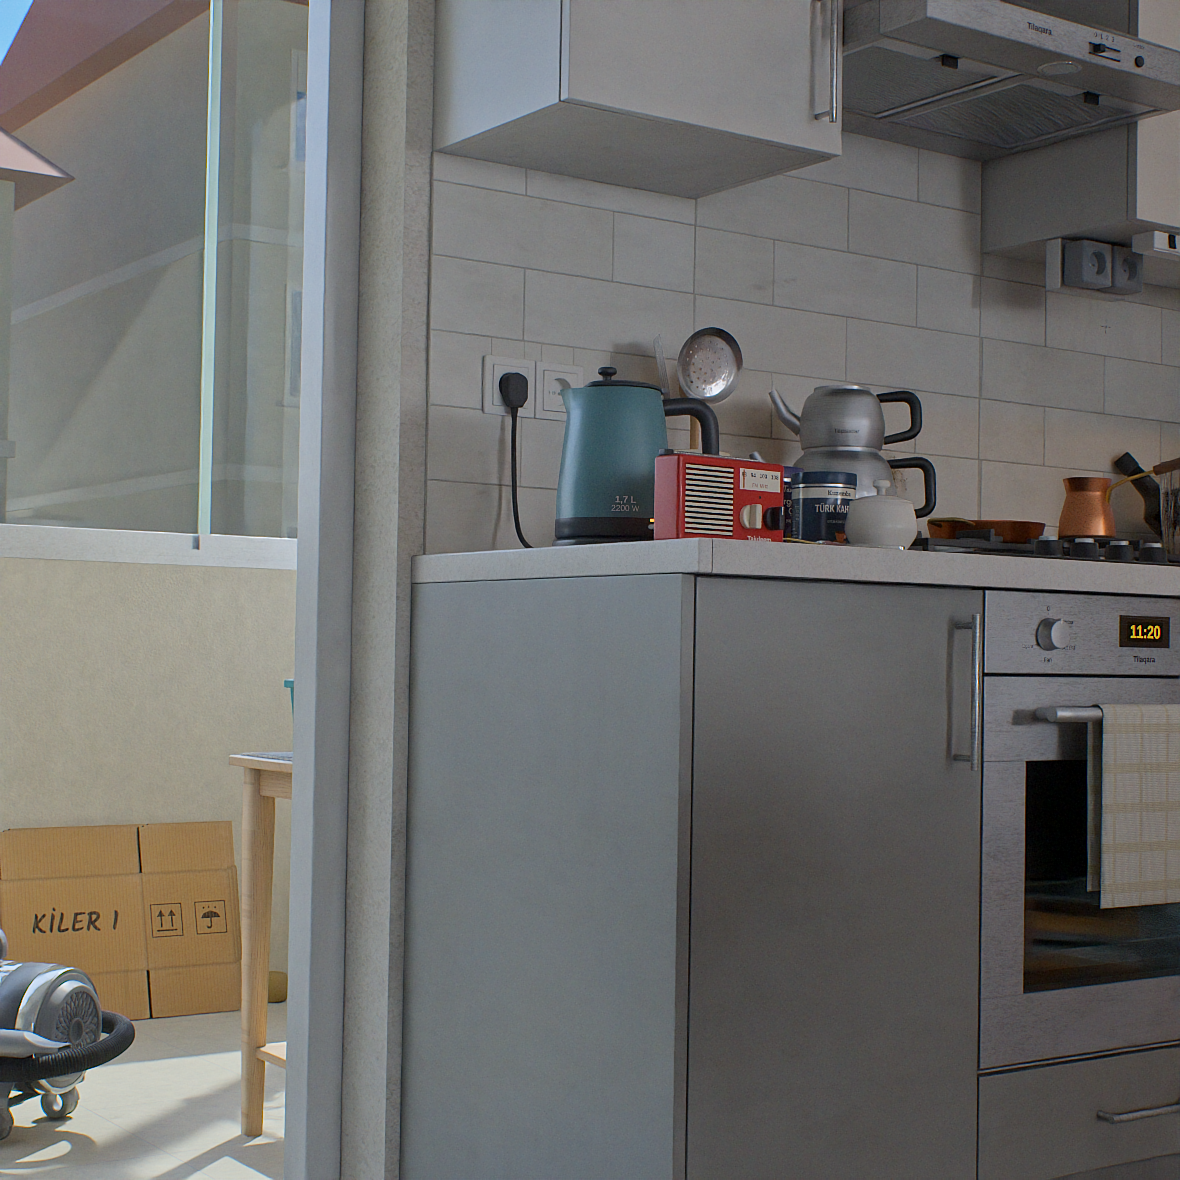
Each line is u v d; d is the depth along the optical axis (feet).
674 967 7.043
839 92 8.738
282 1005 14.005
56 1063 9.860
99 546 13.680
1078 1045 8.237
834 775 7.483
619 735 7.363
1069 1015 8.209
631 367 9.373
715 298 9.671
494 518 8.922
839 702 7.502
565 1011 7.598
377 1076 8.655
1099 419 11.262
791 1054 7.341
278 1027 13.186
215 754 14.153
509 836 7.964
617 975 7.326
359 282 9.026
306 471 9.007
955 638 7.861
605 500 7.926
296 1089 8.895
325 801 8.881
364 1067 8.754
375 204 8.923
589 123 8.269
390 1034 8.607
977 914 7.909
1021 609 8.079
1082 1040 8.252
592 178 9.222
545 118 8.204
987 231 10.700
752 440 9.792
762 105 8.482
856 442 9.230
